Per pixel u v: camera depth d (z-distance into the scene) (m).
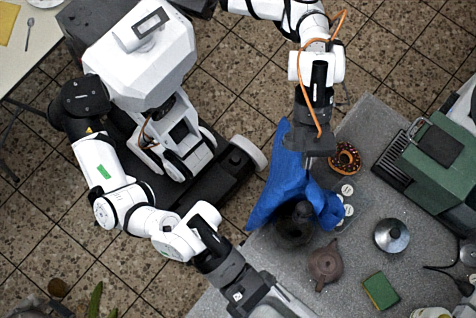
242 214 2.683
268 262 1.725
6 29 2.119
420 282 1.713
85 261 2.615
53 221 2.665
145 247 2.636
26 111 2.816
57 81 2.862
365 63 2.907
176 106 1.956
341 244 1.742
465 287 1.606
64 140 2.776
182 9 1.506
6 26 2.123
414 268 1.724
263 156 2.587
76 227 2.659
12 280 2.588
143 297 2.573
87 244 2.637
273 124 2.810
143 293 2.578
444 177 1.547
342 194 1.775
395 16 2.983
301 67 1.265
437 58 2.918
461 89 2.150
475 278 1.690
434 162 1.558
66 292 2.576
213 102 2.839
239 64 2.898
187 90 2.856
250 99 2.846
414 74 2.892
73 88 1.391
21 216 2.670
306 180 1.443
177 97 1.930
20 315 2.135
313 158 1.818
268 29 2.955
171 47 1.462
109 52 1.441
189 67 1.589
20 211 2.677
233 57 2.909
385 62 2.909
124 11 1.470
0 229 2.652
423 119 1.578
